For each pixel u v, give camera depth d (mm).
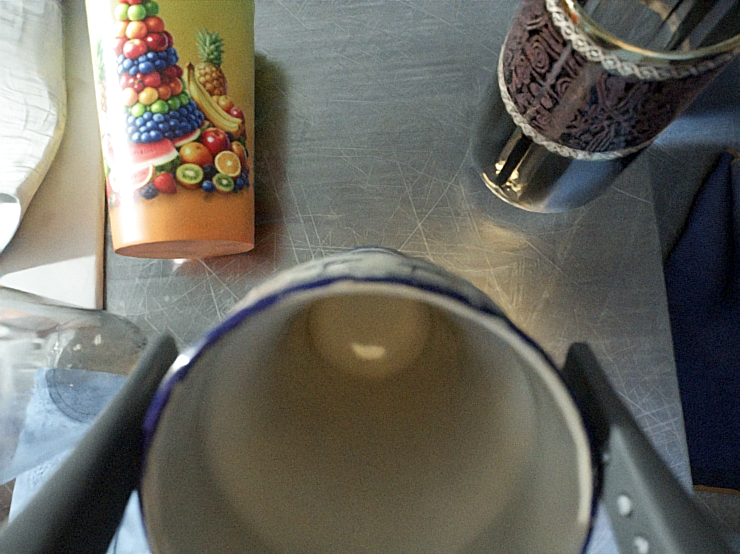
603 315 265
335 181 286
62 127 295
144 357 100
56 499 74
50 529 70
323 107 293
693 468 403
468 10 293
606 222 271
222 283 284
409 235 279
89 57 307
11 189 269
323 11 300
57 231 293
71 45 309
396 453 151
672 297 409
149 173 223
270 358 136
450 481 131
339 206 284
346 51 296
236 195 240
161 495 93
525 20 161
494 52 288
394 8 297
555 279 269
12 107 295
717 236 422
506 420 120
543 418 101
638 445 82
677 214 434
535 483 107
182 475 101
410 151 285
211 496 111
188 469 104
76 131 302
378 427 164
